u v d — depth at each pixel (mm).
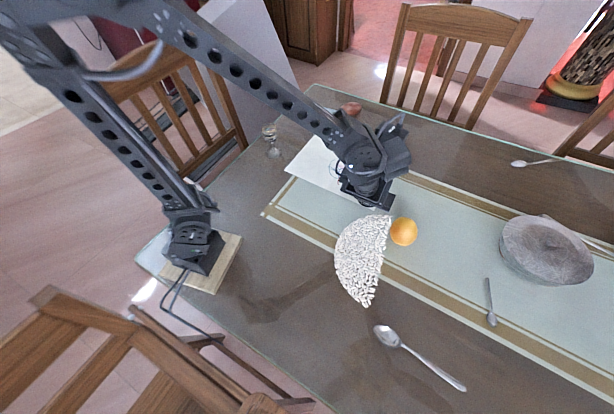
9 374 432
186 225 508
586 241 669
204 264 601
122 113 327
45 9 231
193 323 1296
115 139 358
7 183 1845
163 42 310
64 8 233
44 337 452
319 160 860
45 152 2018
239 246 685
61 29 2111
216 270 635
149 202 1729
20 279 1452
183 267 613
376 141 498
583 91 2089
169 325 1293
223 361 1200
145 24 271
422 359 523
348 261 572
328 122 418
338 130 435
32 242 1579
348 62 2705
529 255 573
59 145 2061
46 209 1714
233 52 308
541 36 2028
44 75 283
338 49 2832
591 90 2084
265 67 353
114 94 809
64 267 1482
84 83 293
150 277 1435
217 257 651
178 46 291
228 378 516
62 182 1843
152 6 262
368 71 2597
